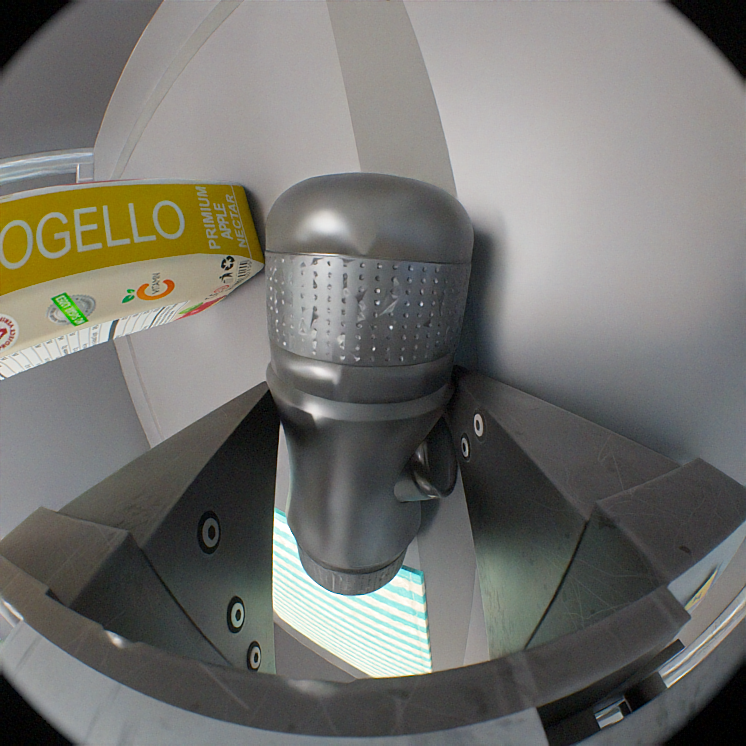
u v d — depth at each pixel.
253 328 0.172
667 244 0.055
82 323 0.081
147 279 0.096
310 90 0.098
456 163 0.083
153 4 0.119
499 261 0.088
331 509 0.090
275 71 0.102
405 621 0.194
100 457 0.464
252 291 0.162
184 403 0.297
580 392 0.085
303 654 0.488
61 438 0.394
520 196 0.076
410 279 0.058
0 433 0.280
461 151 0.080
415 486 0.086
